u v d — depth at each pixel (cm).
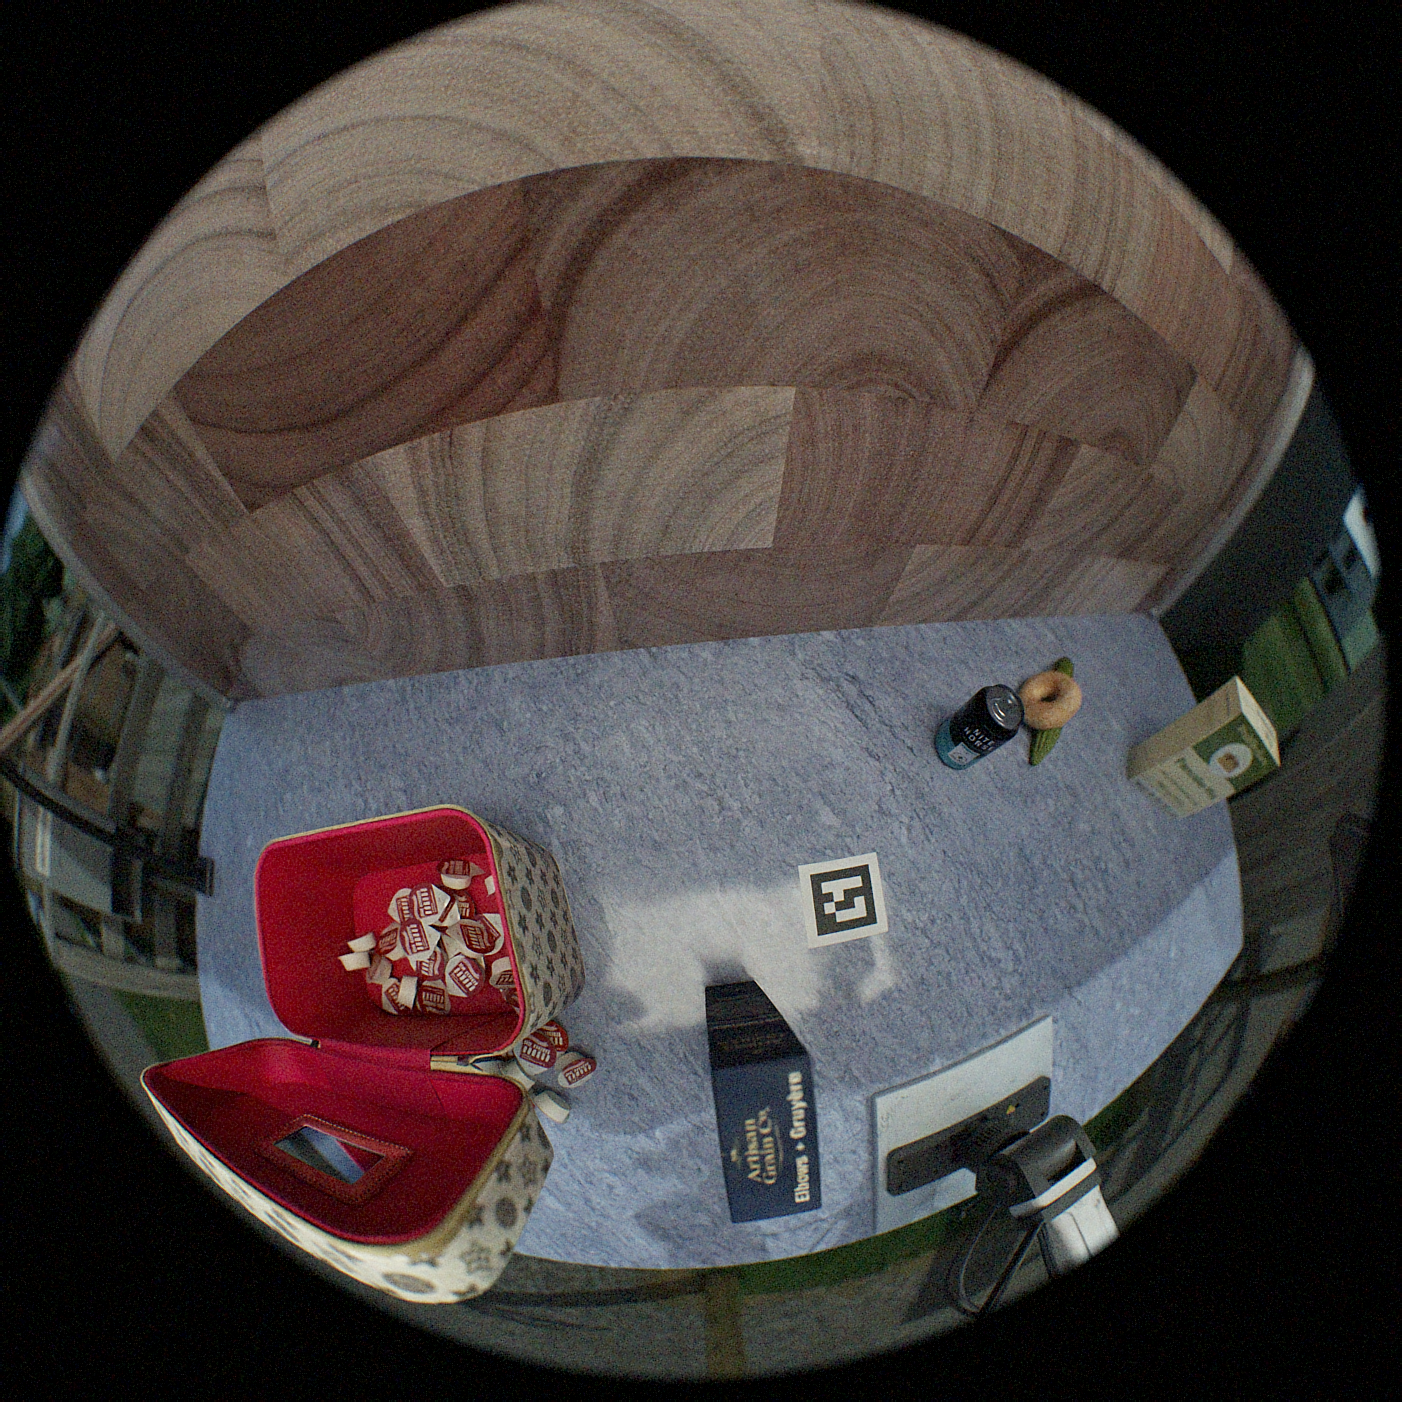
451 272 13.6
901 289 16.6
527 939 23.5
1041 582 43.3
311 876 28.0
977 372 21.0
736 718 44.2
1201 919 23.8
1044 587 44.2
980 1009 27.5
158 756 110.8
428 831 27.7
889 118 5.9
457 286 14.5
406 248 11.2
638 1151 22.7
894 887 35.0
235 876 32.6
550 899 31.0
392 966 30.3
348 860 29.8
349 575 31.6
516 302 16.5
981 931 31.7
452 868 34.2
